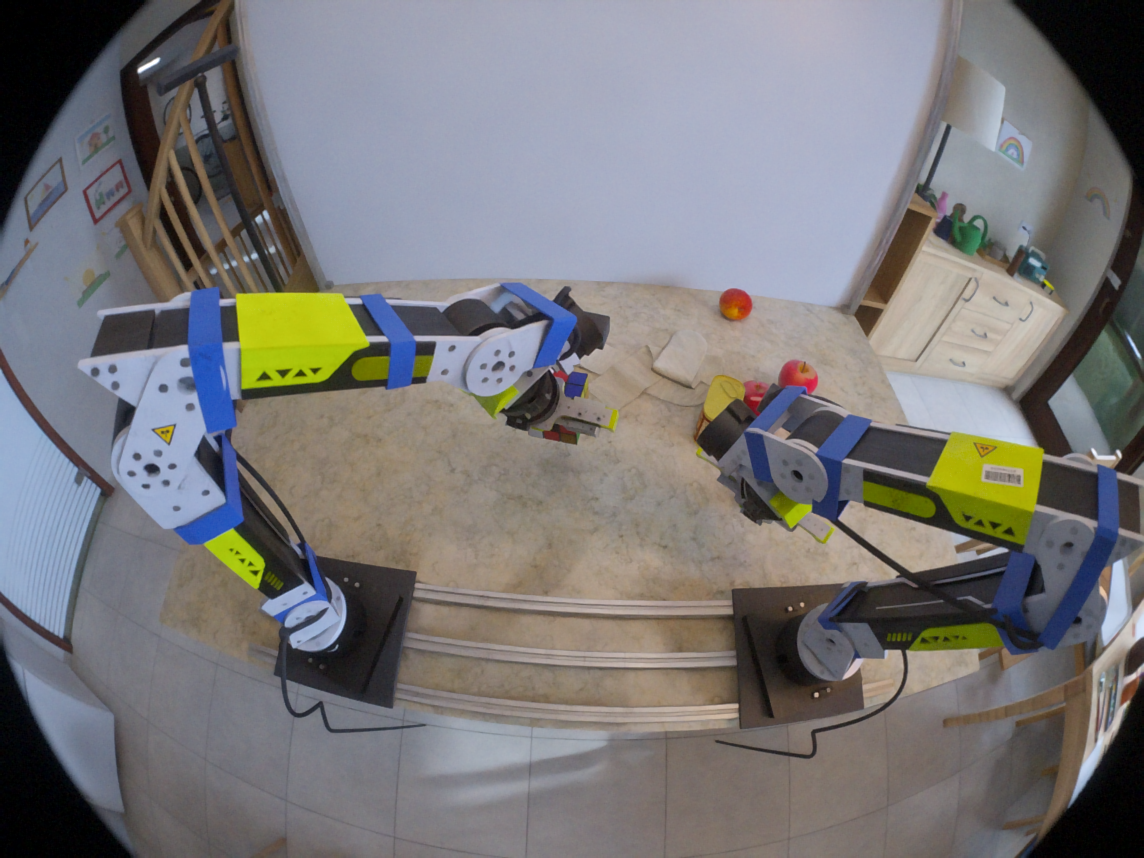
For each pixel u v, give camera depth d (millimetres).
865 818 803
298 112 585
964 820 653
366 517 599
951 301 1509
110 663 899
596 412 454
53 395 938
